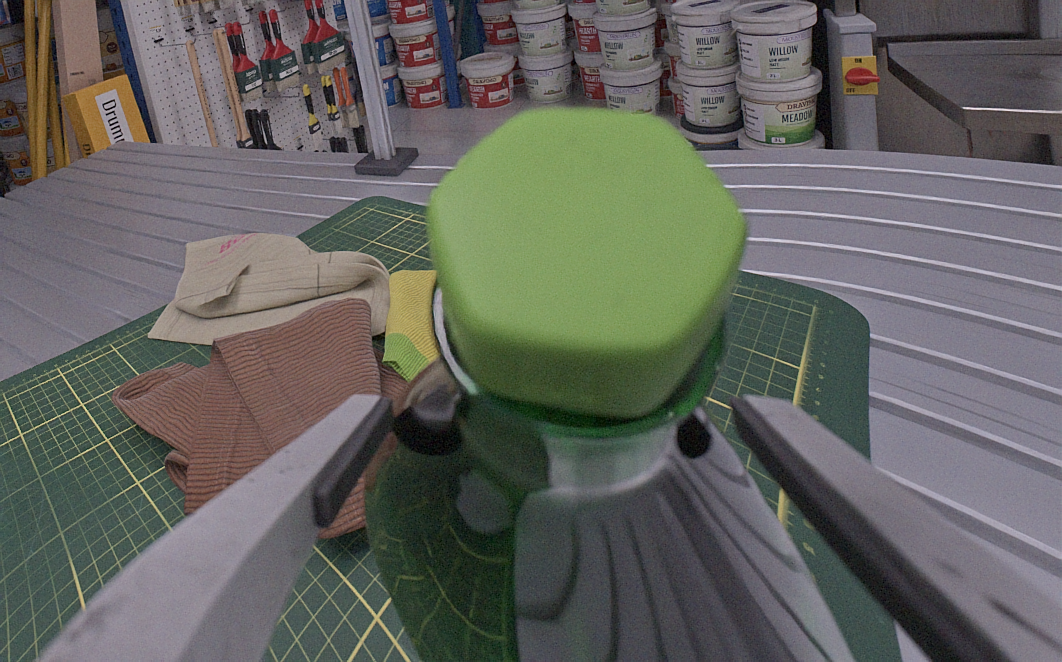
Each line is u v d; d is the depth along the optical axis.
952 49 1.100
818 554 0.210
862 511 0.051
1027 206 0.370
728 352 0.294
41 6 1.719
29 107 1.786
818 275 0.334
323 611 0.216
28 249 0.710
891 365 0.274
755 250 0.373
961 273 0.327
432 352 0.365
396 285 0.435
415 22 3.367
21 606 0.243
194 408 0.332
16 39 2.684
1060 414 0.256
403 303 0.411
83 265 0.627
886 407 0.261
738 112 1.462
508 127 0.055
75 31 1.526
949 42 1.100
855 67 1.101
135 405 0.334
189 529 0.052
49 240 0.710
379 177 0.711
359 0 0.704
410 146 2.930
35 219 0.791
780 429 0.061
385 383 0.352
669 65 2.587
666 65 2.593
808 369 0.274
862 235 0.360
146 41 1.698
